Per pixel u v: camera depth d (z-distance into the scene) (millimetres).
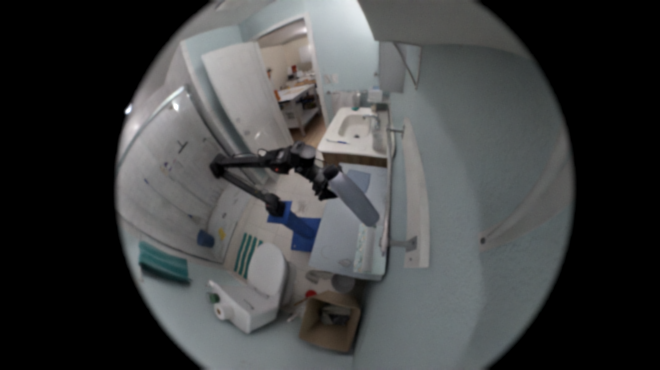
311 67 3347
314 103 3111
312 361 269
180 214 943
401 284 275
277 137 1751
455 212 145
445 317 77
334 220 666
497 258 51
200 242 1146
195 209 1275
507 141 52
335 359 323
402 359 78
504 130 53
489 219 77
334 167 344
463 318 51
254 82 996
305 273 1177
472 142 111
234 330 258
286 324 627
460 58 77
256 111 1205
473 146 110
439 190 205
